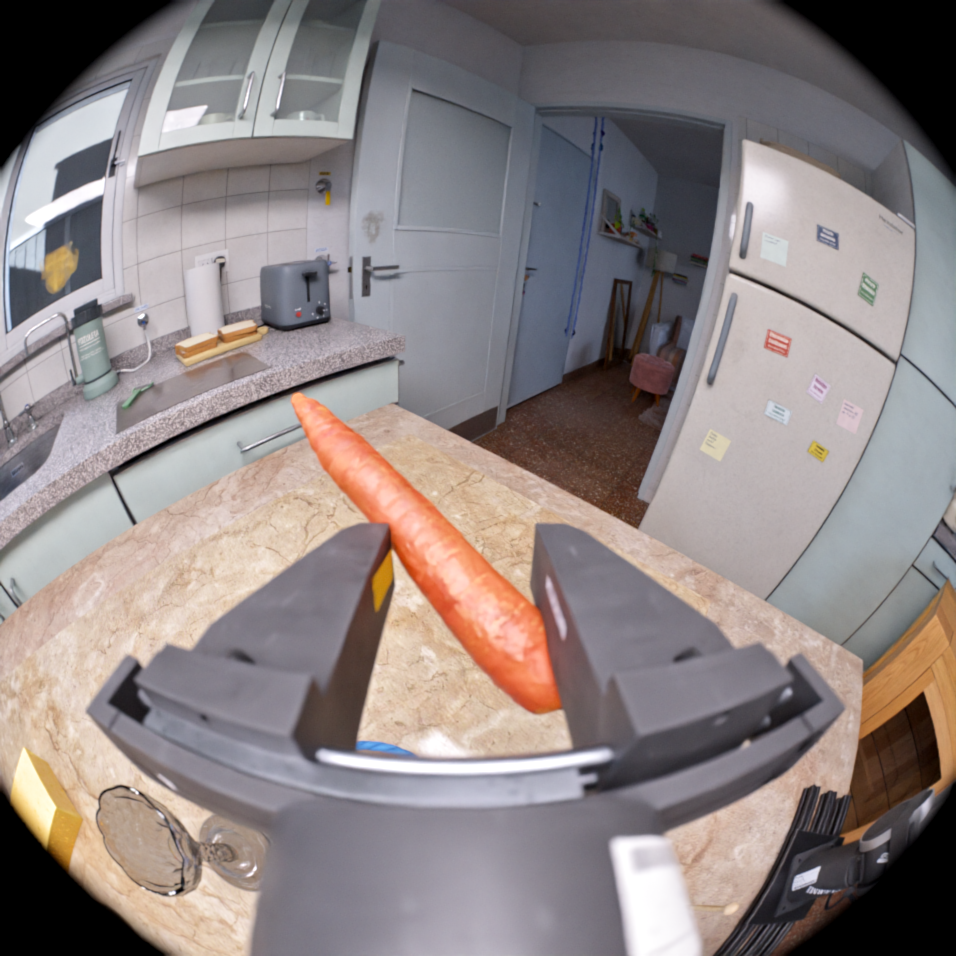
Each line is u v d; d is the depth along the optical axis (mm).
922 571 500
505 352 2027
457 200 1239
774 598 1016
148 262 585
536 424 2459
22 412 340
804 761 198
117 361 632
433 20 555
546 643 97
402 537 117
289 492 525
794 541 835
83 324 412
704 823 181
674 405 1553
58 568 318
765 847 125
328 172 870
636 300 3928
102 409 469
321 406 149
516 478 609
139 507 472
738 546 985
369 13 290
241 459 639
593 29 588
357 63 436
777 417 763
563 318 2653
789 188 435
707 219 2859
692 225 3021
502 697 315
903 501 547
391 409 772
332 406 776
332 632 67
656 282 3407
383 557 107
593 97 967
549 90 1049
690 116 773
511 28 707
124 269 528
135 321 643
